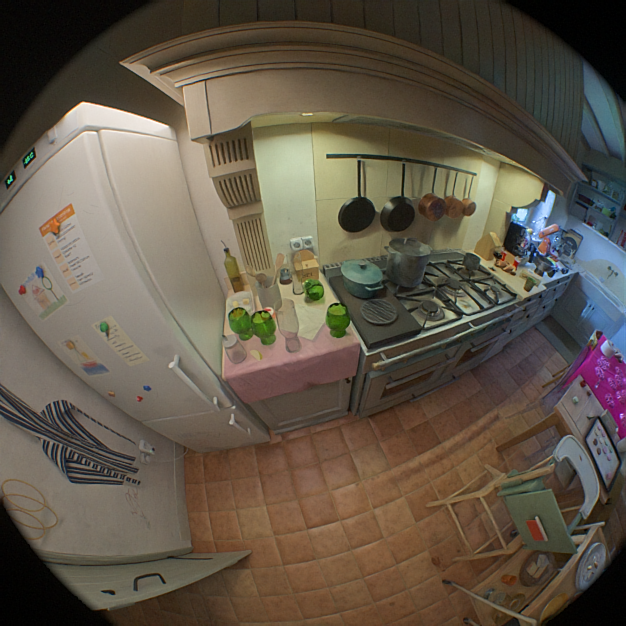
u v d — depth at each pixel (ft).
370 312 3.171
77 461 1.135
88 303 1.095
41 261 0.627
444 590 1.556
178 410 2.528
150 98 1.148
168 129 1.455
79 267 0.887
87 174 0.548
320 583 2.079
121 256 1.042
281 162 2.688
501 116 1.090
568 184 1.979
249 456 4.192
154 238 1.471
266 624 1.167
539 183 2.595
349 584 2.043
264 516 3.182
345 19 0.445
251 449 4.323
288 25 0.375
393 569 2.209
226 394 2.678
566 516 1.282
